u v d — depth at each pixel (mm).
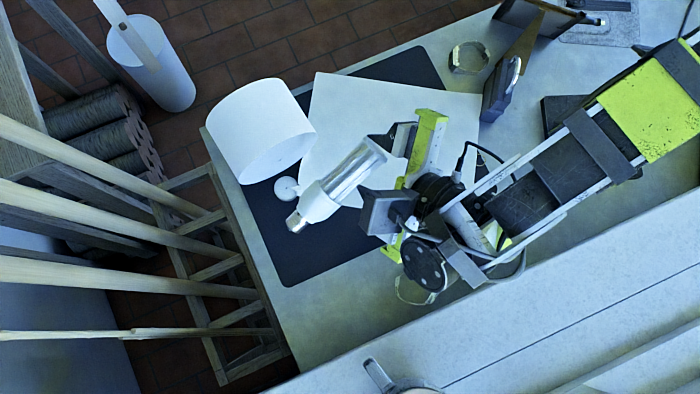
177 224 1431
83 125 1403
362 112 837
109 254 1470
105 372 1391
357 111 837
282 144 702
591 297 683
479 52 864
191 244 1037
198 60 1769
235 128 699
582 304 681
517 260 795
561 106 830
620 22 875
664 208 709
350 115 836
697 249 698
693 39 403
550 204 458
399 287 784
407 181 572
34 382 1077
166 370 1564
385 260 792
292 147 738
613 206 814
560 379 662
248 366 982
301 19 1805
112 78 1523
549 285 686
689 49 403
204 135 829
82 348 1327
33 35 1780
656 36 874
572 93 852
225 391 1554
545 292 684
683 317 679
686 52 403
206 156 1701
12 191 585
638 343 672
